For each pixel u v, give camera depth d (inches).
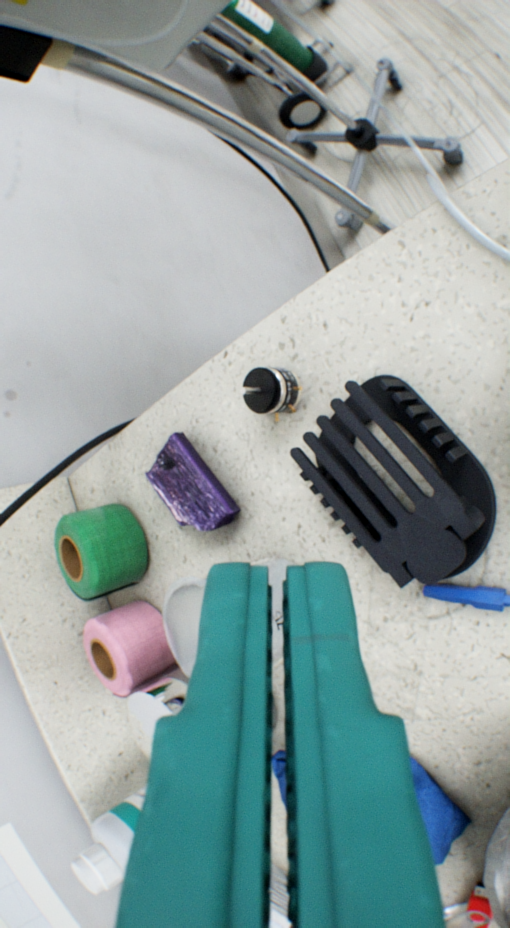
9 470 14.49
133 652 11.37
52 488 14.59
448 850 7.13
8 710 11.76
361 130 34.29
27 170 18.70
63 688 12.52
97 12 5.59
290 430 8.83
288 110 38.88
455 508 5.89
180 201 27.53
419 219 6.40
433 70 32.41
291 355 8.51
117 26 6.12
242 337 9.20
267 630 2.61
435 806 7.25
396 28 32.88
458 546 5.93
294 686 2.21
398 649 8.03
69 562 12.36
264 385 8.04
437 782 7.78
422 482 7.27
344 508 7.05
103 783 12.12
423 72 33.11
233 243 30.39
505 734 6.76
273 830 11.55
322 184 17.19
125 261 21.89
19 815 10.54
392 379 7.14
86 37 5.55
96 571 11.22
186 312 24.06
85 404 17.63
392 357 7.23
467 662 7.14
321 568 3.08
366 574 8.25
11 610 12.26
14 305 16.40
